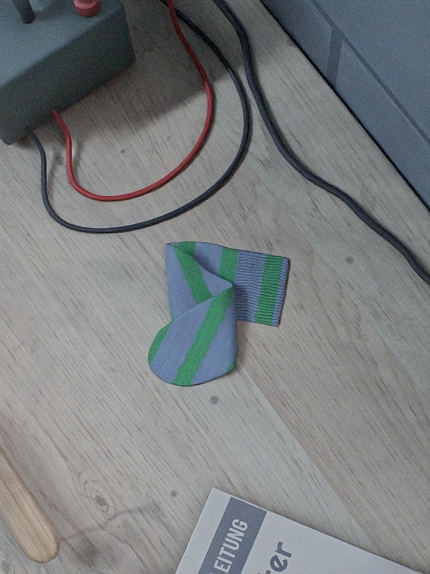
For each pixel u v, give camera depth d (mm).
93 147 1061
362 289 1036
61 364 1020
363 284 1037
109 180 1054
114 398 1015
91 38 972
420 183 1038
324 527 994
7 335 1025
